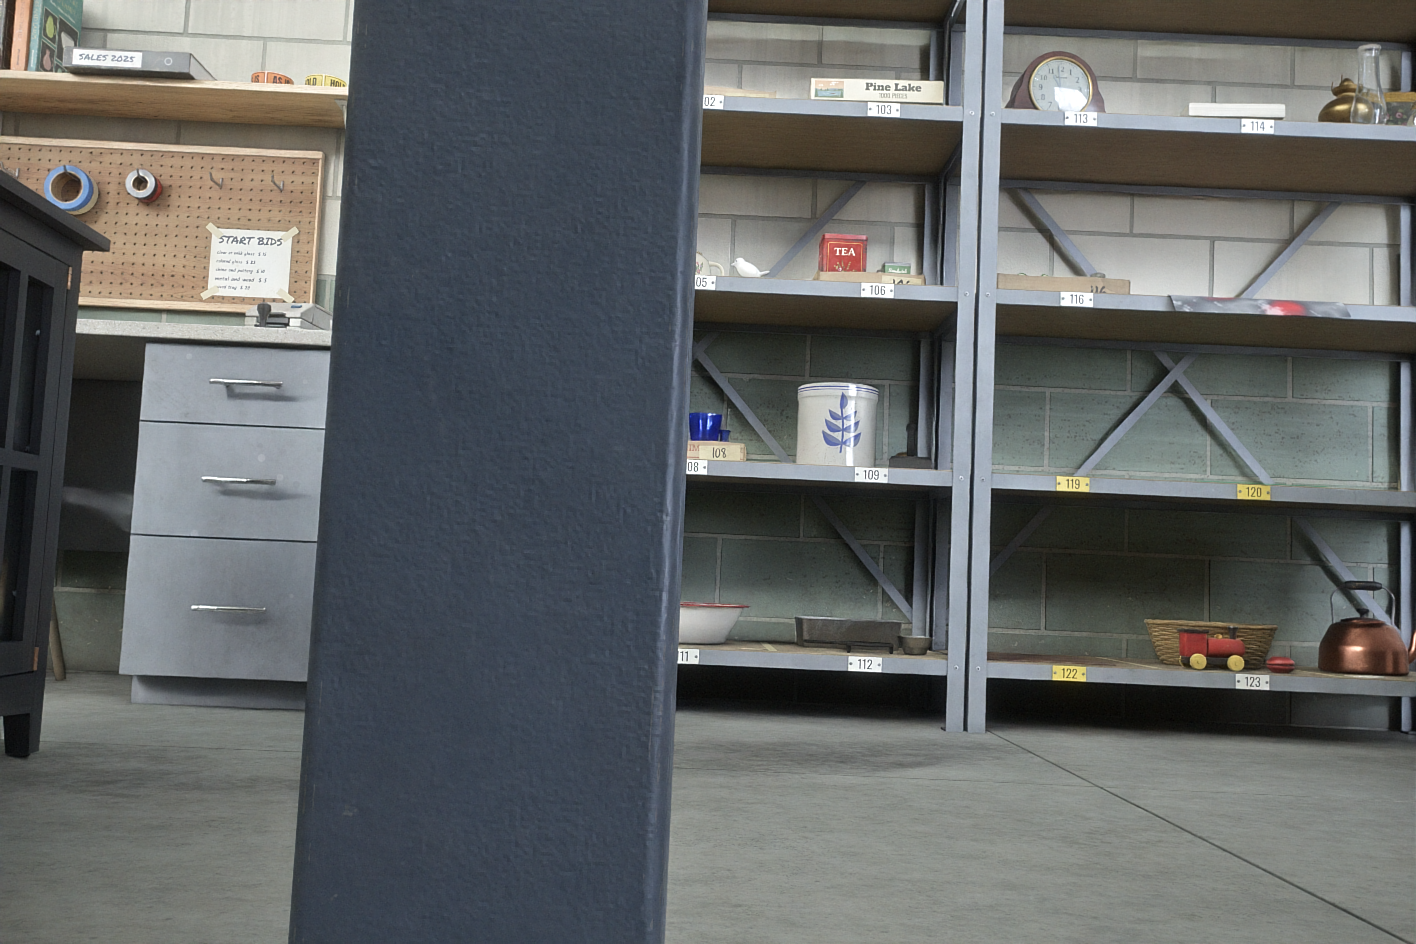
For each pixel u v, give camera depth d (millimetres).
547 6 128
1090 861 1440
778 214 3320
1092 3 3184
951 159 3127
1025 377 3291
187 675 2530
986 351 2797
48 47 3159
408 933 121
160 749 1976
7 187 1658
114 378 3179
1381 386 3297
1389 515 3231
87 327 2561
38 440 1840
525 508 124
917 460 2860
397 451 125
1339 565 3224
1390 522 3268
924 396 3248
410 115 127
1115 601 3244
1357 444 3284
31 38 3114
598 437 125
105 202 3281
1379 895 1338
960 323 2802
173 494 2560
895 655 2802
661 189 127
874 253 3315
